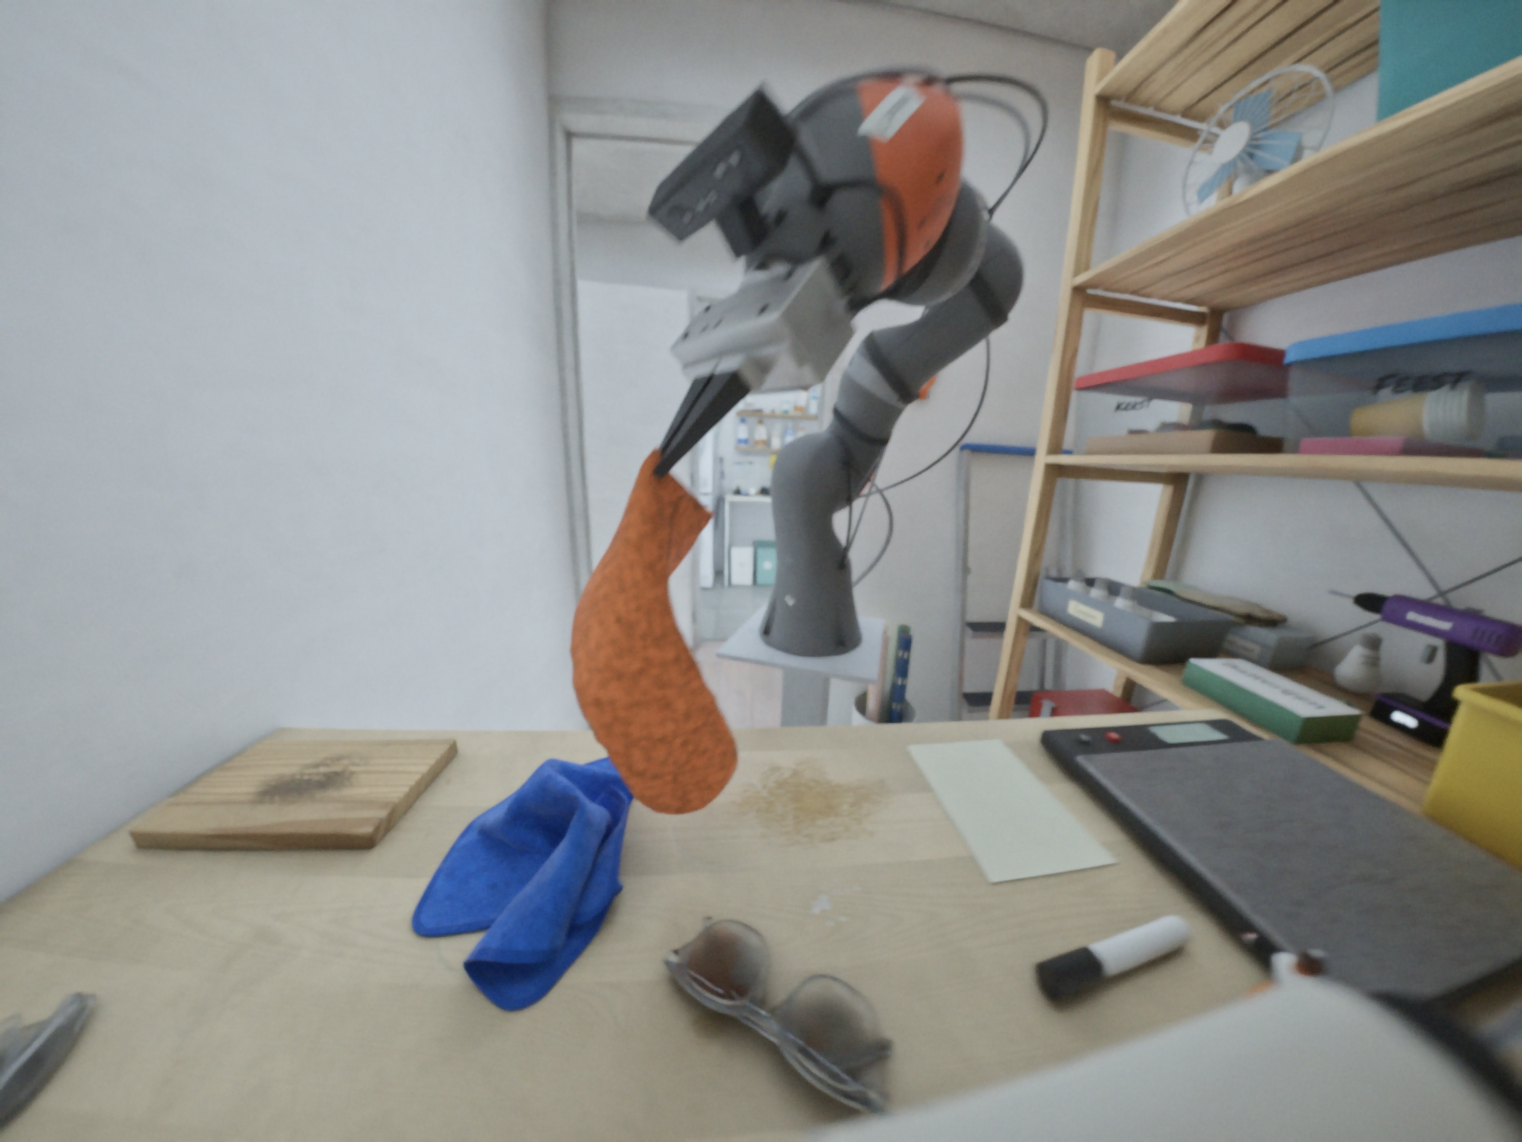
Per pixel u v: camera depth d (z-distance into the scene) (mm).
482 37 713
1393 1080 63
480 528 819
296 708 458
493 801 363
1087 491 1332
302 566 466
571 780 353
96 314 274
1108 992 235
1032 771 430
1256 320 843
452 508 735
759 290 264
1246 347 563
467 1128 171
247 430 400
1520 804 309
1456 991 196
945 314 606
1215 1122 62
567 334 1154
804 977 245
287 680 448
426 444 665
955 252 419
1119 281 809
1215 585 941
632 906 282
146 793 315
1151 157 1063
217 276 359
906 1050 211
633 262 2168
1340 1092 63
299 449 458
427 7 572
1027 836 349
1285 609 801
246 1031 190
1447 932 222
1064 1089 71
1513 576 498
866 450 789
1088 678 1315
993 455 1343
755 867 316
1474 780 342
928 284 444
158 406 323
